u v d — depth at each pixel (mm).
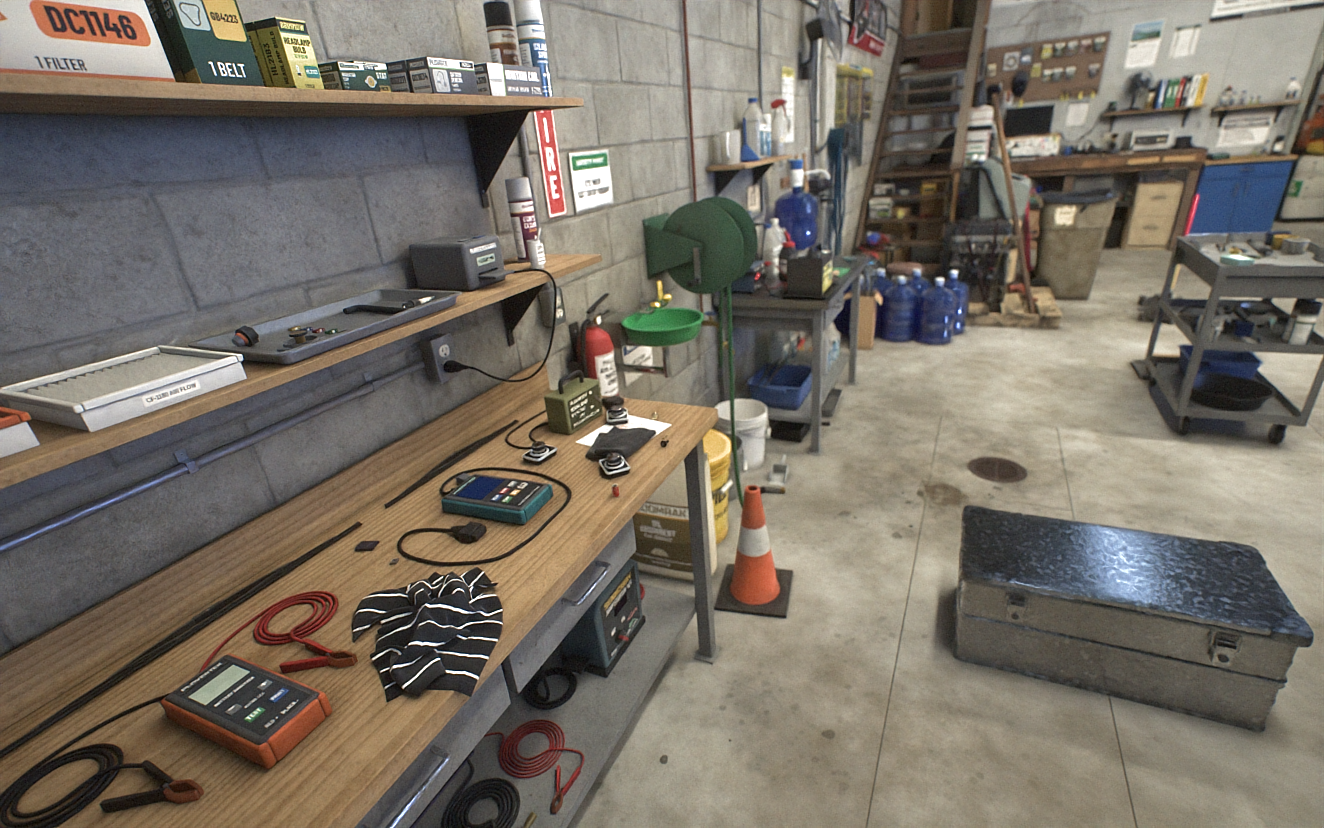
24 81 686
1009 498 2880
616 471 1463
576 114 2034
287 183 1219
